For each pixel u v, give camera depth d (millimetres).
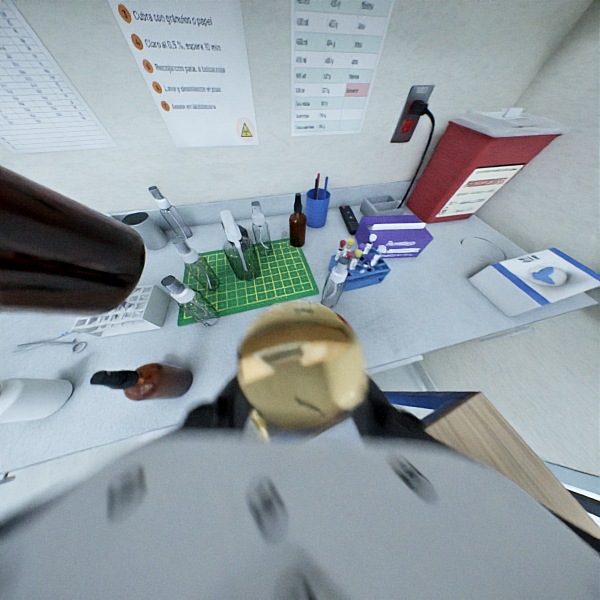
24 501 802
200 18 289
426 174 562
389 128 492
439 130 528
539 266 425
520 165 467
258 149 460
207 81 345
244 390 57
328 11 312
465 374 819
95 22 272
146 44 297
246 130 421
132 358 338
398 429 59
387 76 402
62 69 299
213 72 338
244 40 316
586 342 473
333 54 355
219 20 294
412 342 364
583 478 522
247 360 64
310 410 54
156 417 286
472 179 475
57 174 407
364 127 475
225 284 439
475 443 294
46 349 345
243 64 338
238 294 422
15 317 383
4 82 295
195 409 70
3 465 251
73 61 295
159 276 455
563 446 553
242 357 65
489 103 500
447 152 488
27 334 362
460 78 437
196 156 441
